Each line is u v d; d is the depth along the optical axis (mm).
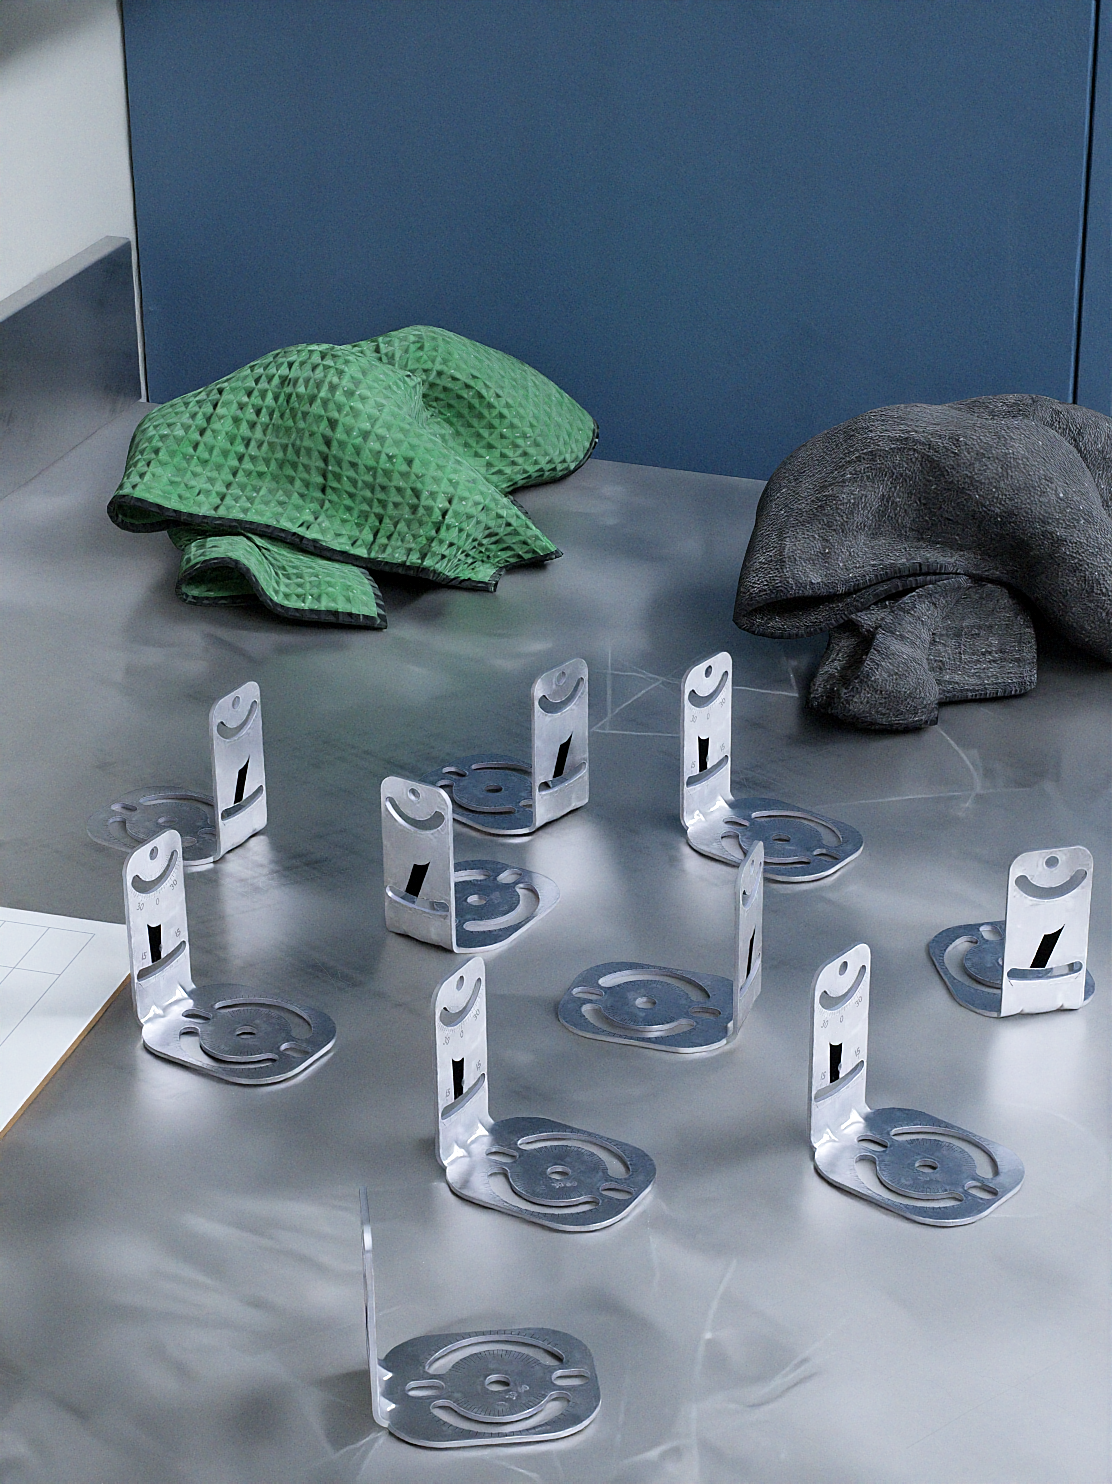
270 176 1500
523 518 1336
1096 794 1167
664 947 1072
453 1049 946
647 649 1282
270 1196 945
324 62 1466
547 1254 918
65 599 1332
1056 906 1011
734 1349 878
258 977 1058
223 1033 1022
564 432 1426
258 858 1131
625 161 1434
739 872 993
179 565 1314
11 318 1411
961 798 1165
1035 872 1004
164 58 1494
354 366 1338
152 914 1021
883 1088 994
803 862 1124
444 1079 945
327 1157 963
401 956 1069
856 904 1097
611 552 1369
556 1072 1004
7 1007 1035
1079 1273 907
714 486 1434
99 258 1480
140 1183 952
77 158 1479
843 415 1448
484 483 1330
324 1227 931
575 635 1294
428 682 1257
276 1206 941
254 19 1469
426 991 1049
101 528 1399
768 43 1387
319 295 1518
